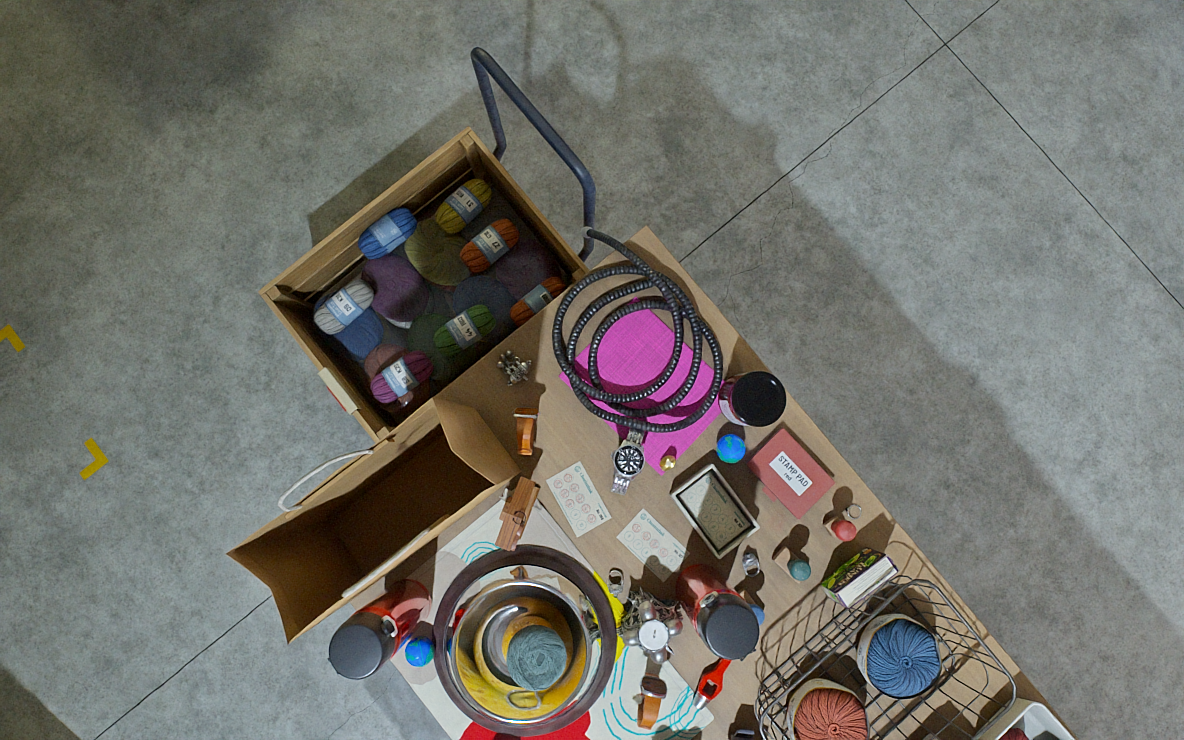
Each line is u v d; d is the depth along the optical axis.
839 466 1.057
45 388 1.967
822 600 1.037
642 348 1.073
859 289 1.999
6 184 2.028
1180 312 1.994
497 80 1.217
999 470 1.948
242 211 2.020
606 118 2.050
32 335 1.982
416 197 1.711
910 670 0.961
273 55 2.069
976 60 2.071
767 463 1.041
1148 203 2.027
